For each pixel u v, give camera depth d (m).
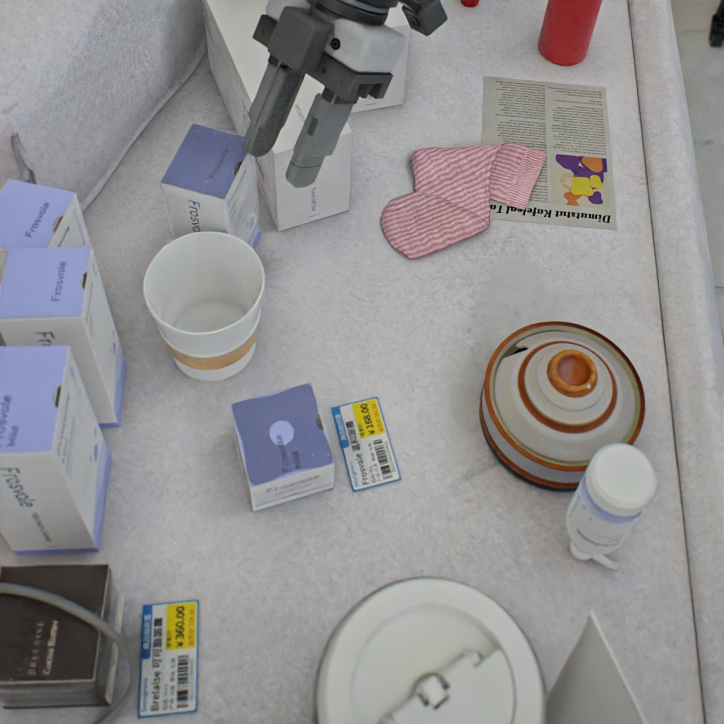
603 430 0.765
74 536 0.712
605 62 1.090
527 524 0.773
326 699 0.536
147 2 0.915
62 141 0.860
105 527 0.751
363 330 0.868
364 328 0.869
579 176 0.988
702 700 0.710
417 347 0.861
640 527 0.777
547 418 0.763
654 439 0.823
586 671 0.590
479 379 0.846
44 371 0.637
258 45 0.917
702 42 2.222
